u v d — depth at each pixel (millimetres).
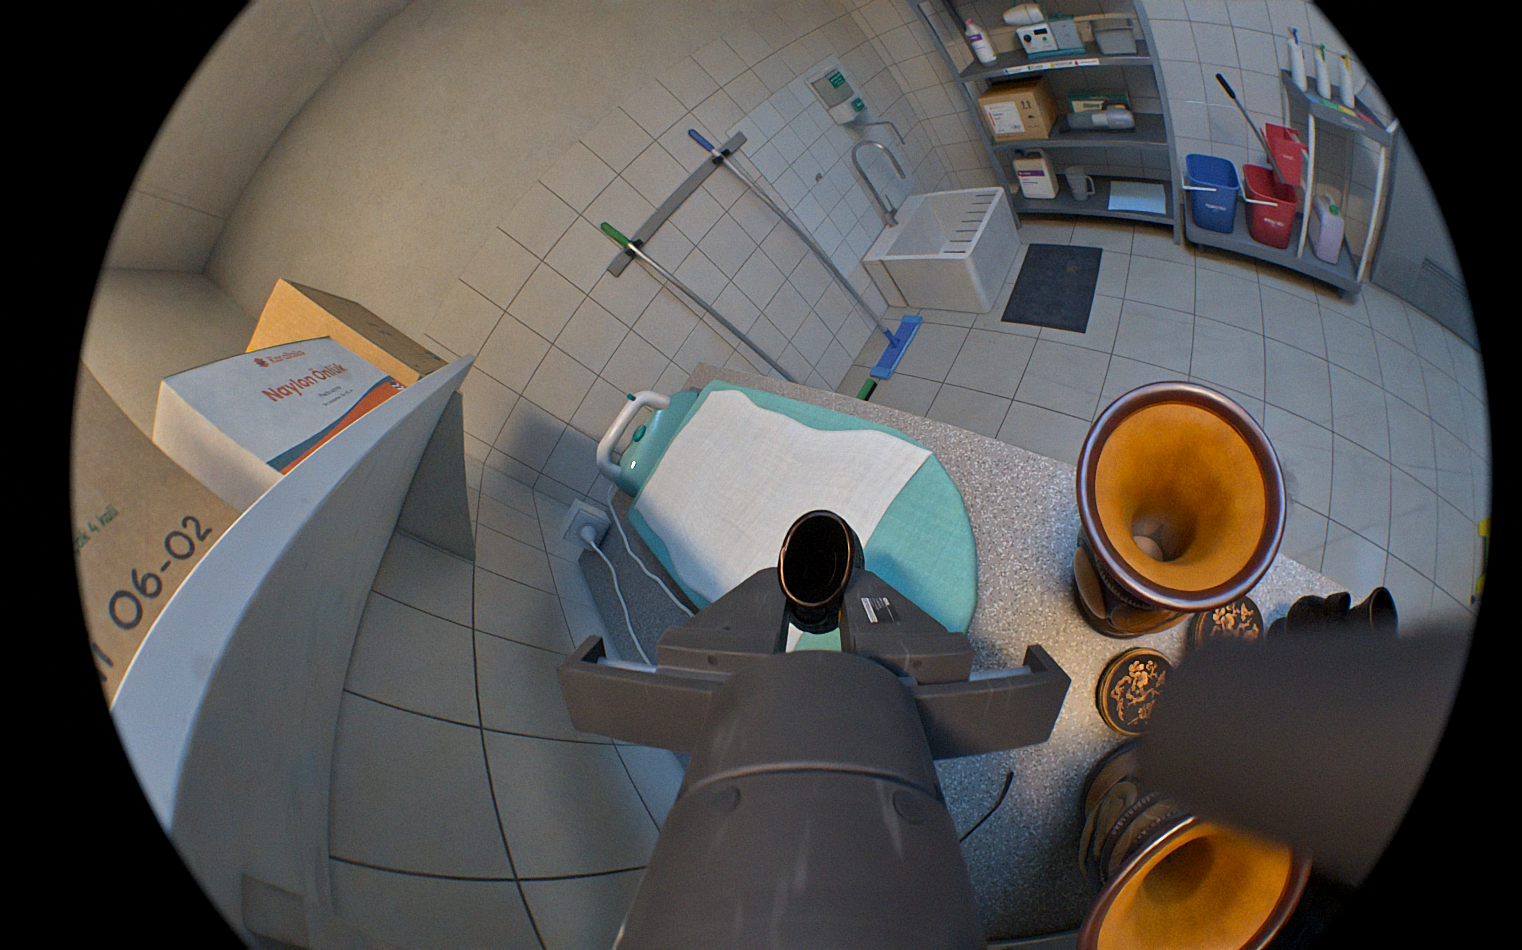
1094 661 269
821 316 1782
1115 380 1110
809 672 79
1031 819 229
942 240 1920
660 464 727
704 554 540
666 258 1269
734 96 1130
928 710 89
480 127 696
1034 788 245
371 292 694
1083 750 236
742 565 488
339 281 603
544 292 1061
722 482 586
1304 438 523
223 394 58
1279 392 622
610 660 112
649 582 723
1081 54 653
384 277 707
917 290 1760
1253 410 698
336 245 550
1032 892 183
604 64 814
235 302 322
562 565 901
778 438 551
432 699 307
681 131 1092
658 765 475
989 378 1470
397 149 552
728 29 962
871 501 415
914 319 1840
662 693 94
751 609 143
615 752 449
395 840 130
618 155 1012
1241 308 773
